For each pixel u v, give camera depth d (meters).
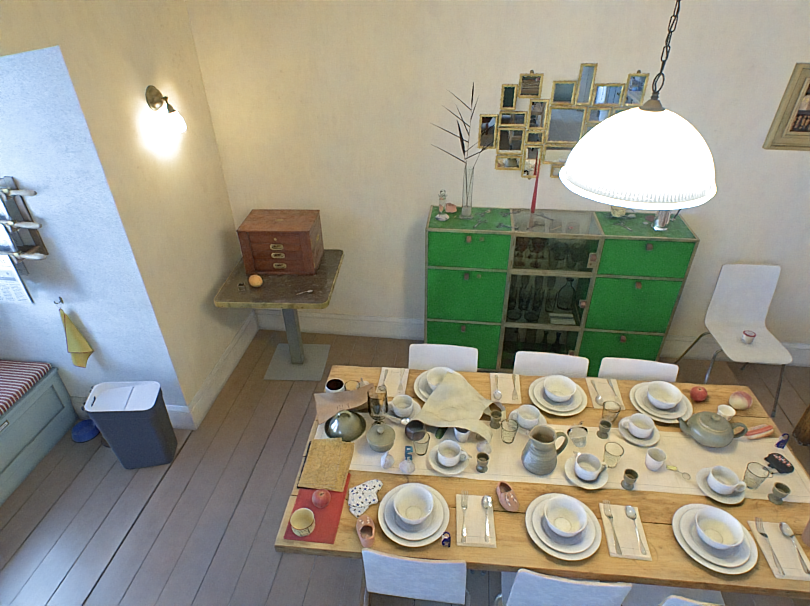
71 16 2.057
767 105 2.719
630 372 2.424
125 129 2.416
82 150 2.246
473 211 3.181
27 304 2.825
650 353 3.256
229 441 3.124
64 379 3.142
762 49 2.582
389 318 3.861
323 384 3.531
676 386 2.351
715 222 3.109
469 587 2.361
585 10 2.596
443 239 3.011
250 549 2.541
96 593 2.378
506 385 2.374
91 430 3.158
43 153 2.281
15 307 2.851
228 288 3.172
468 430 2.111
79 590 2.391
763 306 3.202
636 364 2.402
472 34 2.728
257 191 3.429
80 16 2.103
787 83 2.649
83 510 2.747
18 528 2.666
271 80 3.010
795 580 1.611
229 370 3.611
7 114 2.200
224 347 3.560
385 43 2.812
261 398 3.434
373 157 3.184
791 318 3.397
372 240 3.514
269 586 2.386
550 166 3.060
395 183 3.259
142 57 2.505
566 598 1.646
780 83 2.654
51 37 1.968
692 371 3.554
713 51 2.617
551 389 2.311
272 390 3.492
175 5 2.747
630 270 2.953
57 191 2.383
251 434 3.167
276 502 2.760
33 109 2.170
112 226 2.450
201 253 3.175
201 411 3.253
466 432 2.126
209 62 3.002
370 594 2.263
